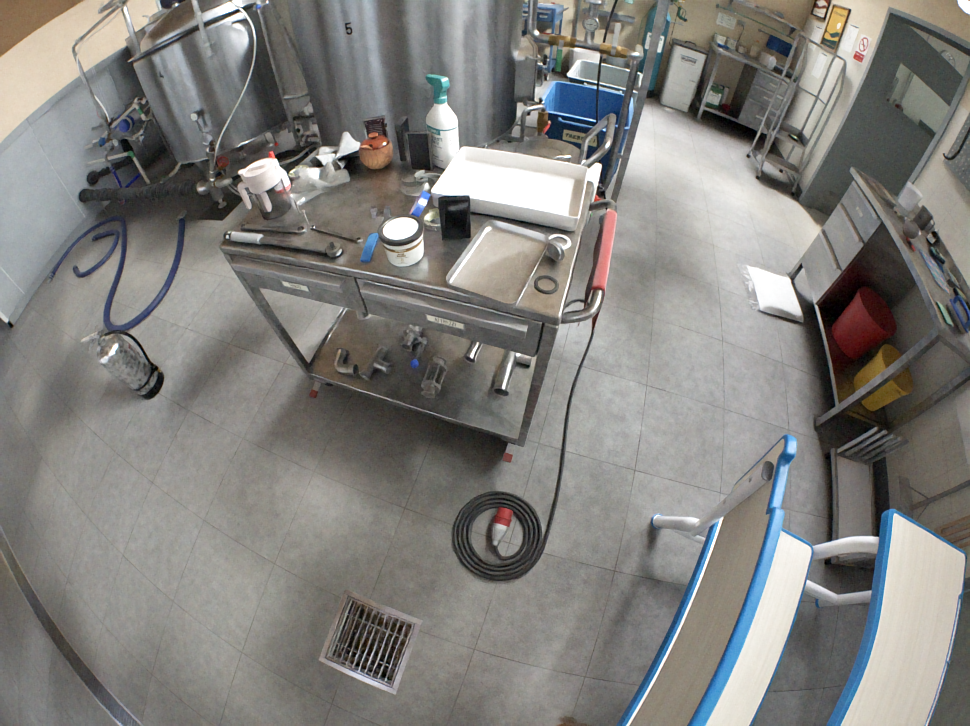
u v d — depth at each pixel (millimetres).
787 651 1012
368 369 1392
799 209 2477
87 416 1468
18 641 709
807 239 2258
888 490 1211
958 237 818
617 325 1758
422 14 1024
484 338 840
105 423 1455
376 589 1201
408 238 698
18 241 1681
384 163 937
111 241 2273
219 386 1578
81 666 817
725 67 2878
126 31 1683
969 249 750
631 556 1260
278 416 1512
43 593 934
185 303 1844
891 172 1780
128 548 1167
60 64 1181
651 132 2886
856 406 1352
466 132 1583
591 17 1004
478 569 1235
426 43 1140
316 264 782
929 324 1082
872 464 1381
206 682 948
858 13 1053
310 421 1505
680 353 1688
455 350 1485
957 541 663
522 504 1348
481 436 1487
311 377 1436
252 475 1382
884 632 460
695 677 464
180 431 1460
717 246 2096
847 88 1572
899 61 984
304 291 898
